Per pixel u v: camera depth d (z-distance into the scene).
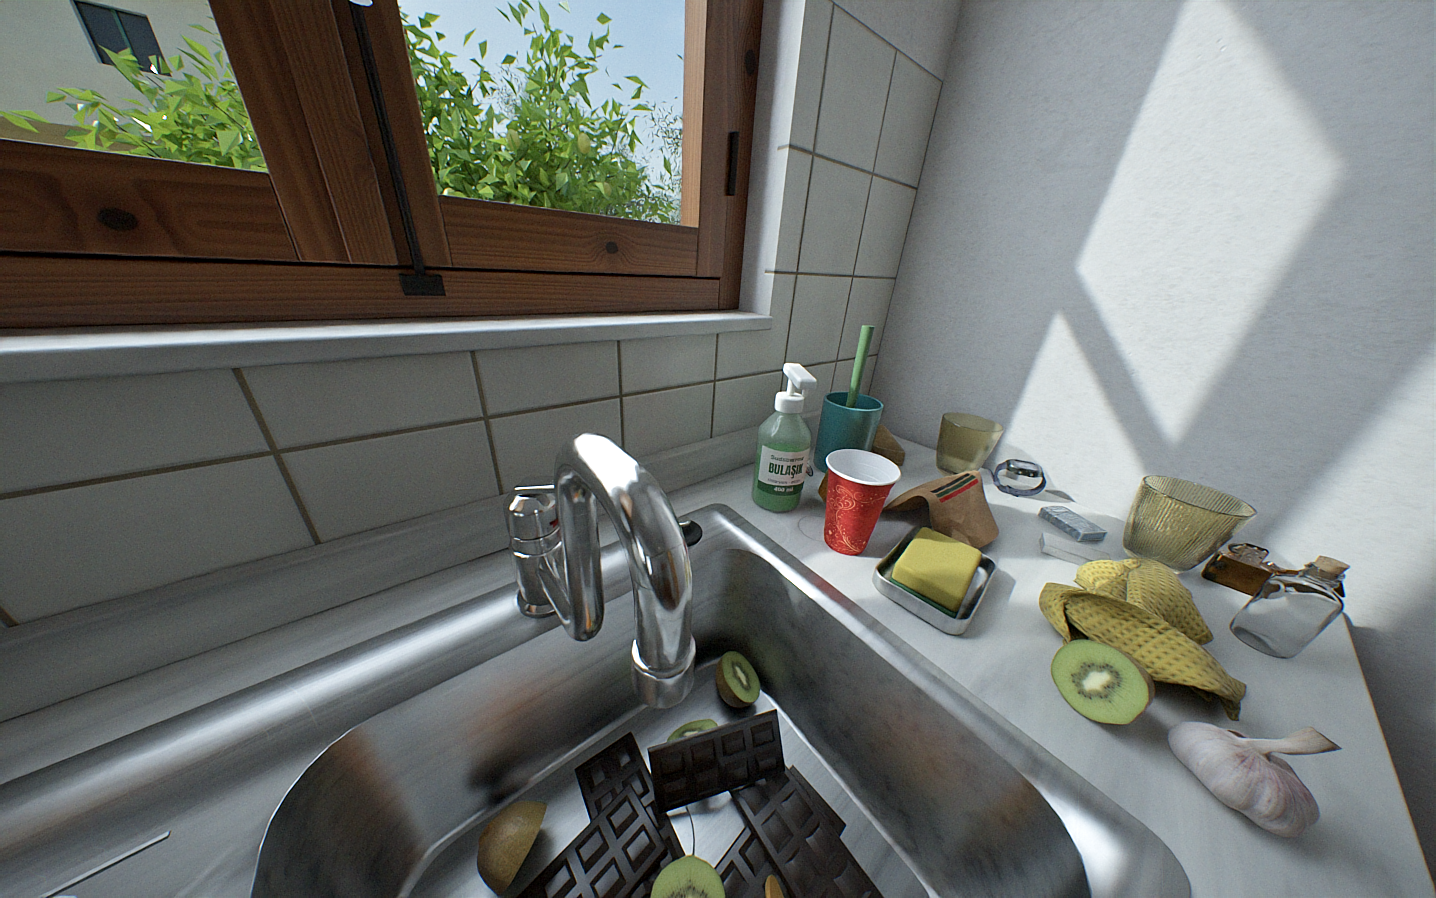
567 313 0.466
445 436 0.371
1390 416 0.390
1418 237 0.362
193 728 0.255
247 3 0.257
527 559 0.321
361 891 0.274
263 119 0.277
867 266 0.680
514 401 0.398
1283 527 0.455
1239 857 0.226
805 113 0.487
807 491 0.575
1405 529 0.396
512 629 0.335
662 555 0.120
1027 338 0.609
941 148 0.646
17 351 0.216
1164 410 0.510
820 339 0.673
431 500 0.384
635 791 0.368
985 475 0.654
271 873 0.208
